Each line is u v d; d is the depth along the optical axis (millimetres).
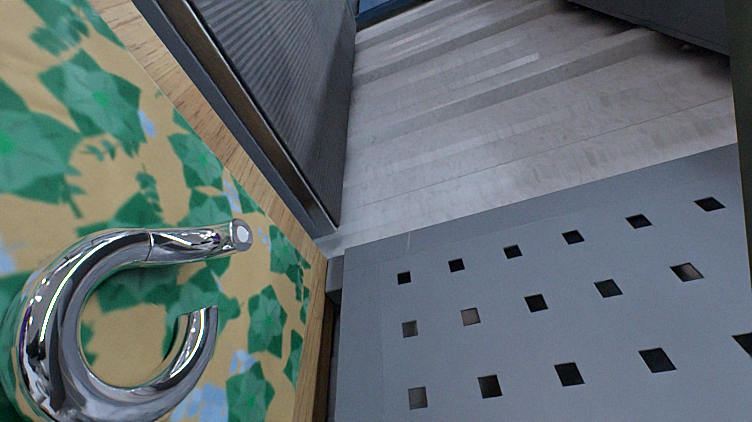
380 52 814
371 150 473
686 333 147
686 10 345
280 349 178
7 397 72
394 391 174
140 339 108
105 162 114
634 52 405
